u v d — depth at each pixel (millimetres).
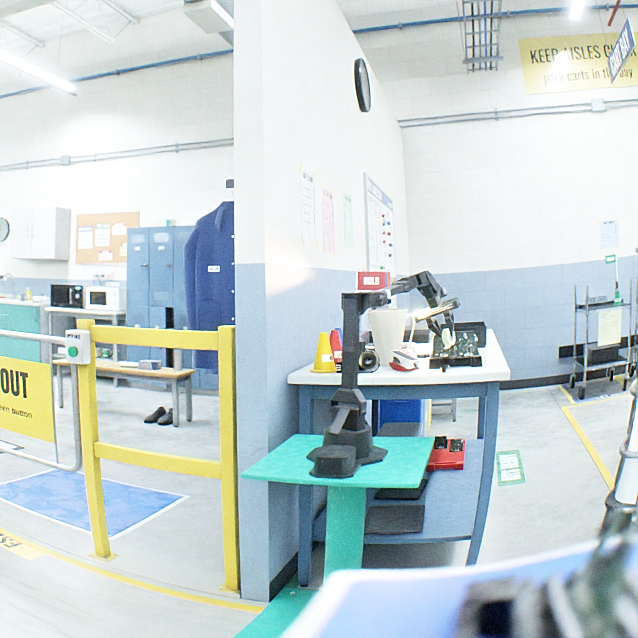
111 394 5533
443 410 4476
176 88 6954
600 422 3104
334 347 1893
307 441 1556
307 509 1668
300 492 1690
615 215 4886
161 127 6926
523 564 282
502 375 1523
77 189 7222
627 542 163
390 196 4577
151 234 6184
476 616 199
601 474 2100
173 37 7120
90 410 1914
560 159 5207
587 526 1519
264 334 1682
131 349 6015
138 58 7257
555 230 5106
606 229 4900
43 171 7496
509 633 184
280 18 2091
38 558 1632
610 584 163
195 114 6787
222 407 1739
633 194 4842
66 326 6827
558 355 4847
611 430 2822
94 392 1954
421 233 5599
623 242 4803
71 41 7760
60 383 4713
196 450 3597
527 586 208
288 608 1401
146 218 6765
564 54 5345
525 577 221
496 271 5254
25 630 1001
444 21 5848
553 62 5379
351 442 1329
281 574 1596
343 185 2872
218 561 1856
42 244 6880
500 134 5482
